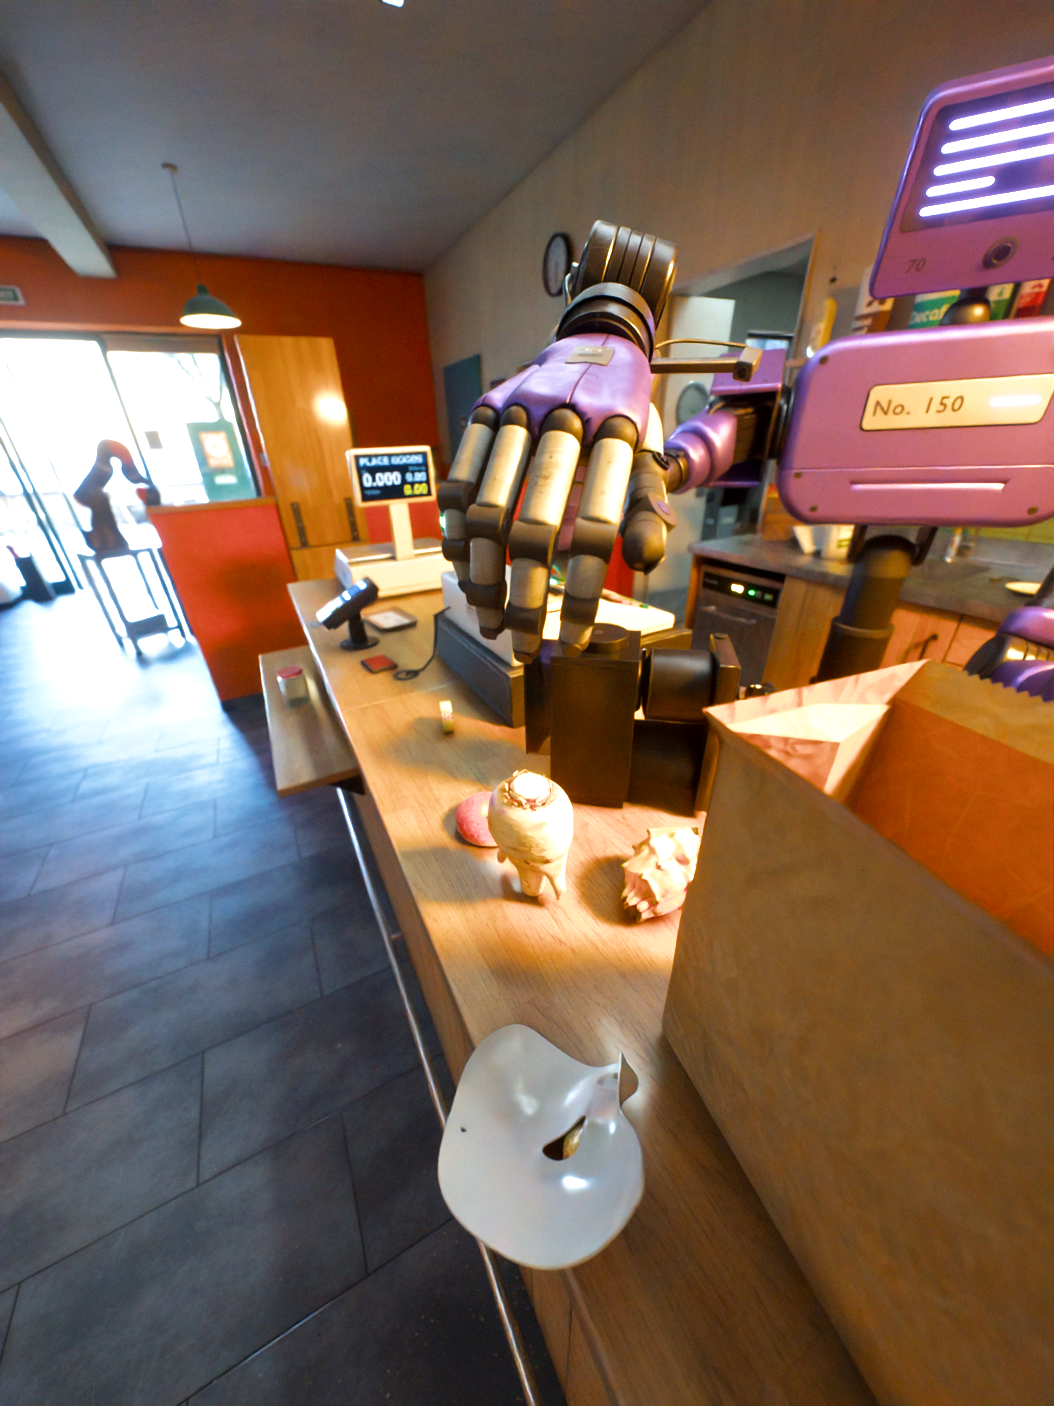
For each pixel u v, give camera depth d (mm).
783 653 2065
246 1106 1174
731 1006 311
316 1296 907
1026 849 262
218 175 3434
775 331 5493
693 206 2538
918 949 190
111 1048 1302
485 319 4636
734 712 270
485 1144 343
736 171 2308
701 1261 306
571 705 613
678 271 2709
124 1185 1056
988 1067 173
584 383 347
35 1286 932
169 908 1696
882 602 1099
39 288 4405
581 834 638
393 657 1193
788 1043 269
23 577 5255
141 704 3095
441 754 815
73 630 4485
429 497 1557
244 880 1793
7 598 5192
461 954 496
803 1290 294
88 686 3372
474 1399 803
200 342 5278
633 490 350
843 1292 267
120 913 1686
